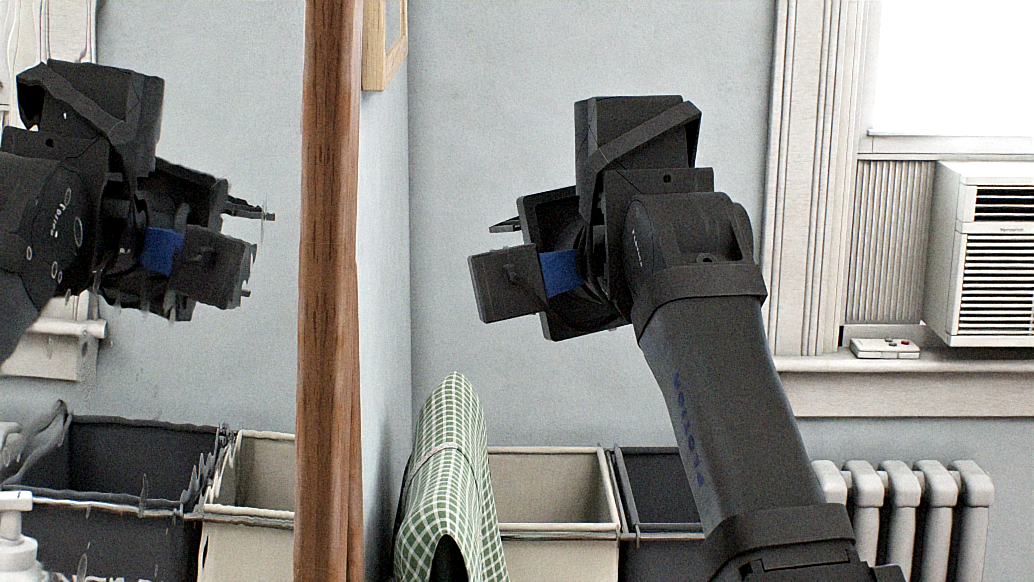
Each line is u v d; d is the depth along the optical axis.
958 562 2.301
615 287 0.757
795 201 2.249
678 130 0.780
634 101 0.774
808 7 2.164
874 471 2.283
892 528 2.273
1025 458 2.399
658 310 0.677
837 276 2.306
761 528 0.589
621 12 2.174
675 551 2.027
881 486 2.246
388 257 1.771
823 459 2.391
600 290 0.786
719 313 0.672
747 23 2.183
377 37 1.360
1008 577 2.462
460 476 1.490
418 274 2.284
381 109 1.645
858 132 2.273
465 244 2.272
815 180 2.237
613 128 0.771
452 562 1.388
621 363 2.334
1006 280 2.209
